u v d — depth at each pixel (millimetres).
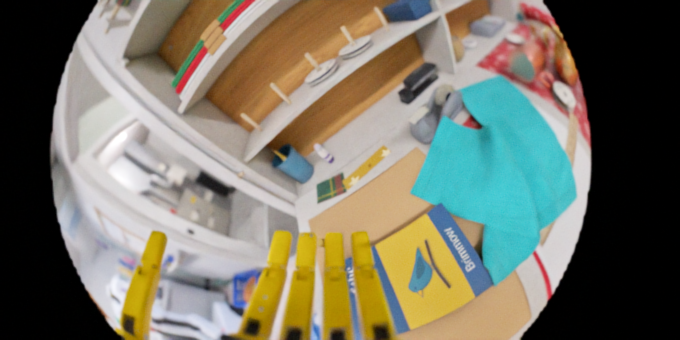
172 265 741
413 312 120
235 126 375
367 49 258
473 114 216
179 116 219
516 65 141
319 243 253
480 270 99
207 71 200
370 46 260
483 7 235
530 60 92
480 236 134
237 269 1206
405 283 154
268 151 449
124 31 113
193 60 186
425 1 185
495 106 191
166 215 832
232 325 822
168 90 214
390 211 256
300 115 423
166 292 837
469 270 110
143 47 144
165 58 222
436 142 256
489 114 197
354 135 430
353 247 99
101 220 406
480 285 87
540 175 83
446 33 228
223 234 2256
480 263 105
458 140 228
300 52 320
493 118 188
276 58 316
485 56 248
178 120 220
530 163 105
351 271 212
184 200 1975
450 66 297
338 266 86
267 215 1958
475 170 182
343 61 296
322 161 452
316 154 488
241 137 371
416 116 256
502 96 183
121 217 467
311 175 439
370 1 260
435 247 159
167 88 213
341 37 314
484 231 128
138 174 1511
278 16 255
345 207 320
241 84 331
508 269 75
